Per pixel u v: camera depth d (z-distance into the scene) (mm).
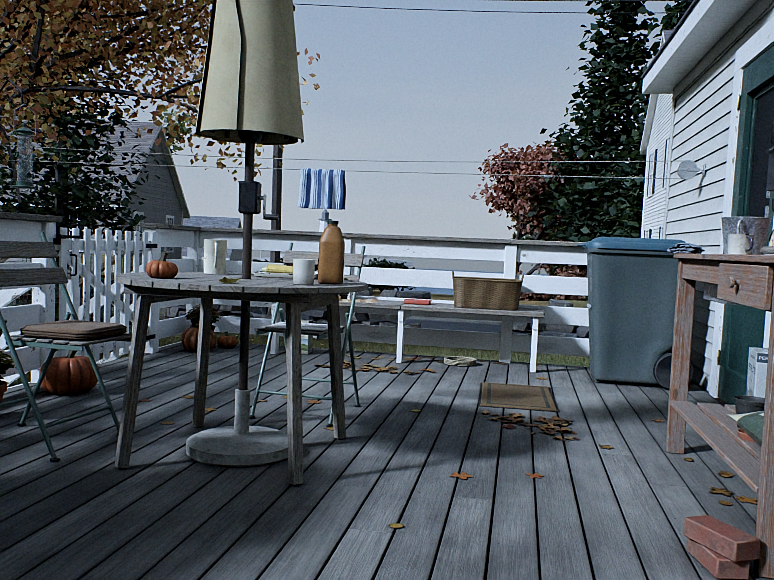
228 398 4187
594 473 3069
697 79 5948
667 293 5021
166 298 3039
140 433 3383
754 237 2790
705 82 5664
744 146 4591
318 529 2344
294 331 2745
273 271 3280
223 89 2864
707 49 5540
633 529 2468
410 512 2527
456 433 3622
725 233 2854
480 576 2061
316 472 2918
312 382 4763
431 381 4978
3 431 3337
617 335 5122
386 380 4947
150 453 3081
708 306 5172
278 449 3019
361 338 6168
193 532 2297
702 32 5129
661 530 2474
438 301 6039
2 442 3166
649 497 2801
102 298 5742
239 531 2303
